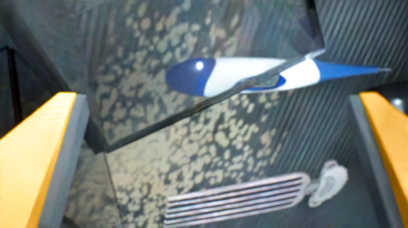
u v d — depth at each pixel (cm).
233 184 34.6
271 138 32.9
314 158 35.1
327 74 29.2
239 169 33.9
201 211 35.0
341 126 33.9
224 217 36.0
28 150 9.1
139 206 33.8
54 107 10.2
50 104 10.3
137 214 34.2
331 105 32.5
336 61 30.5
